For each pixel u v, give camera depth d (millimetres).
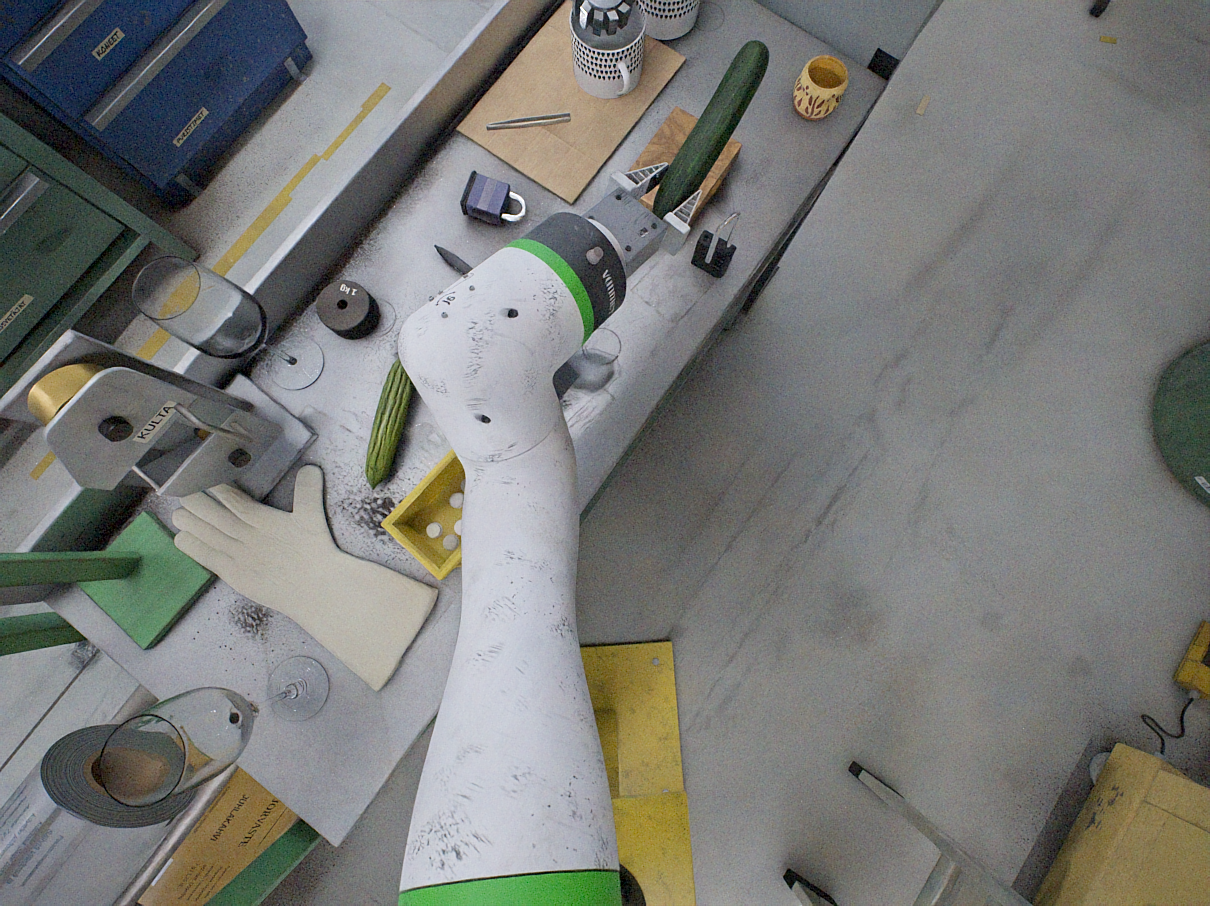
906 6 713
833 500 1555
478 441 419
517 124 763
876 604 1510
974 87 1773
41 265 1328
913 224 1693
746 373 1614
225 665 658
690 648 1489
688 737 1453
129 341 1623
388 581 657
